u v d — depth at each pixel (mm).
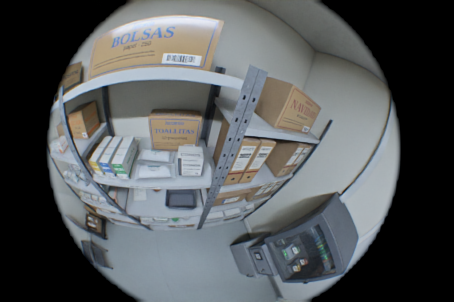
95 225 483
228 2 212
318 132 699
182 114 568
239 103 304
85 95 250
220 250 1190
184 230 1330
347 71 286
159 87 527
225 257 1098
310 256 435
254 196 978
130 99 492
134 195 778
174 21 119
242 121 348
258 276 553
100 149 329
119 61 134
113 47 87
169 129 559
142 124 634
